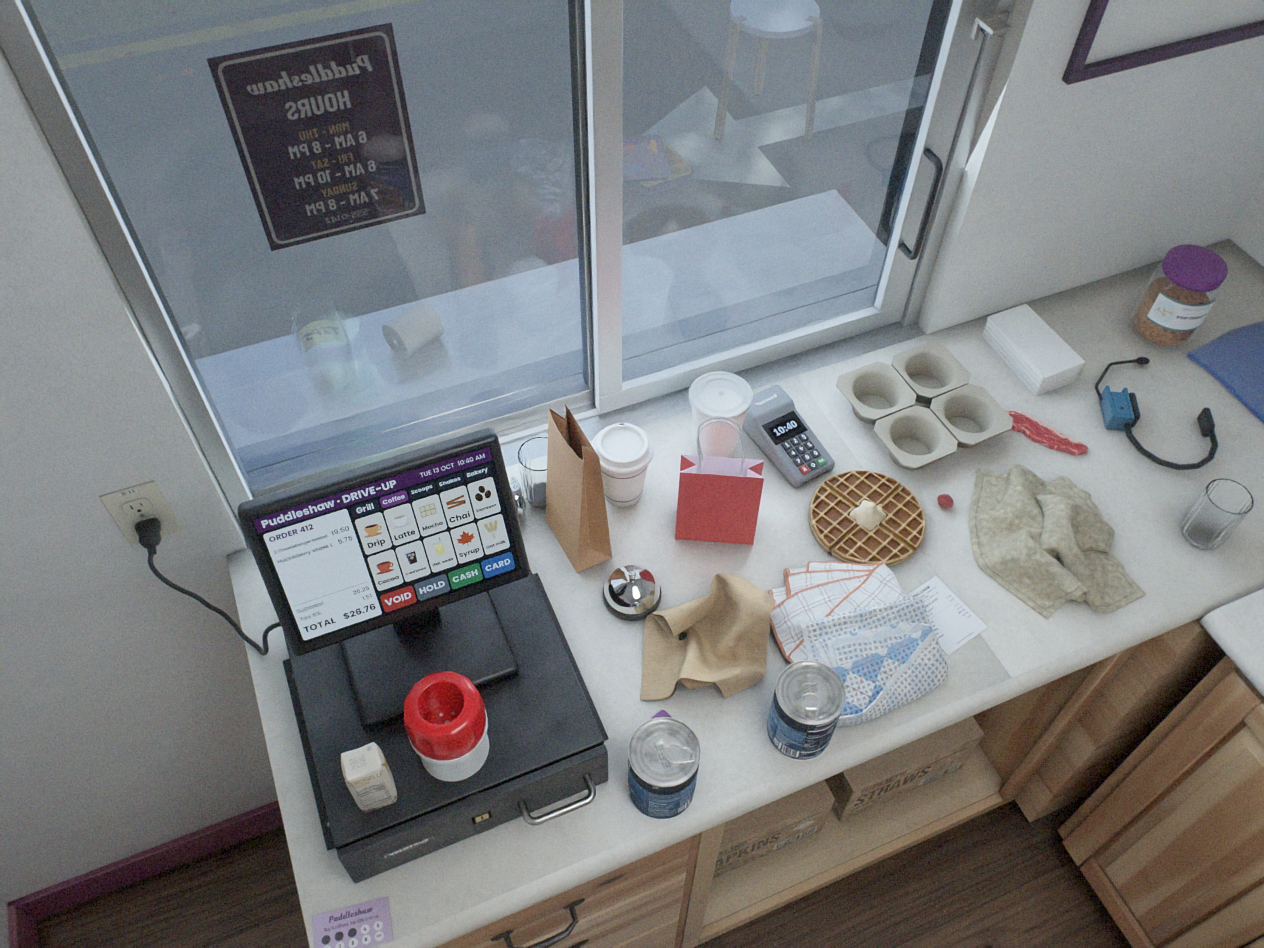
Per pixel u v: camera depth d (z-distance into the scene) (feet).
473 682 4.206
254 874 7.107
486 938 4.408
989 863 7.212
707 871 5.310
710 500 4.906
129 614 5.094
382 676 4.214
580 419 5.610
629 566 4.869
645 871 4.619
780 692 4.235
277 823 7.266
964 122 5.032
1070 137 5.279
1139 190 5.866
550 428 4.631
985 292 6.002
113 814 6.401
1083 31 4.718
